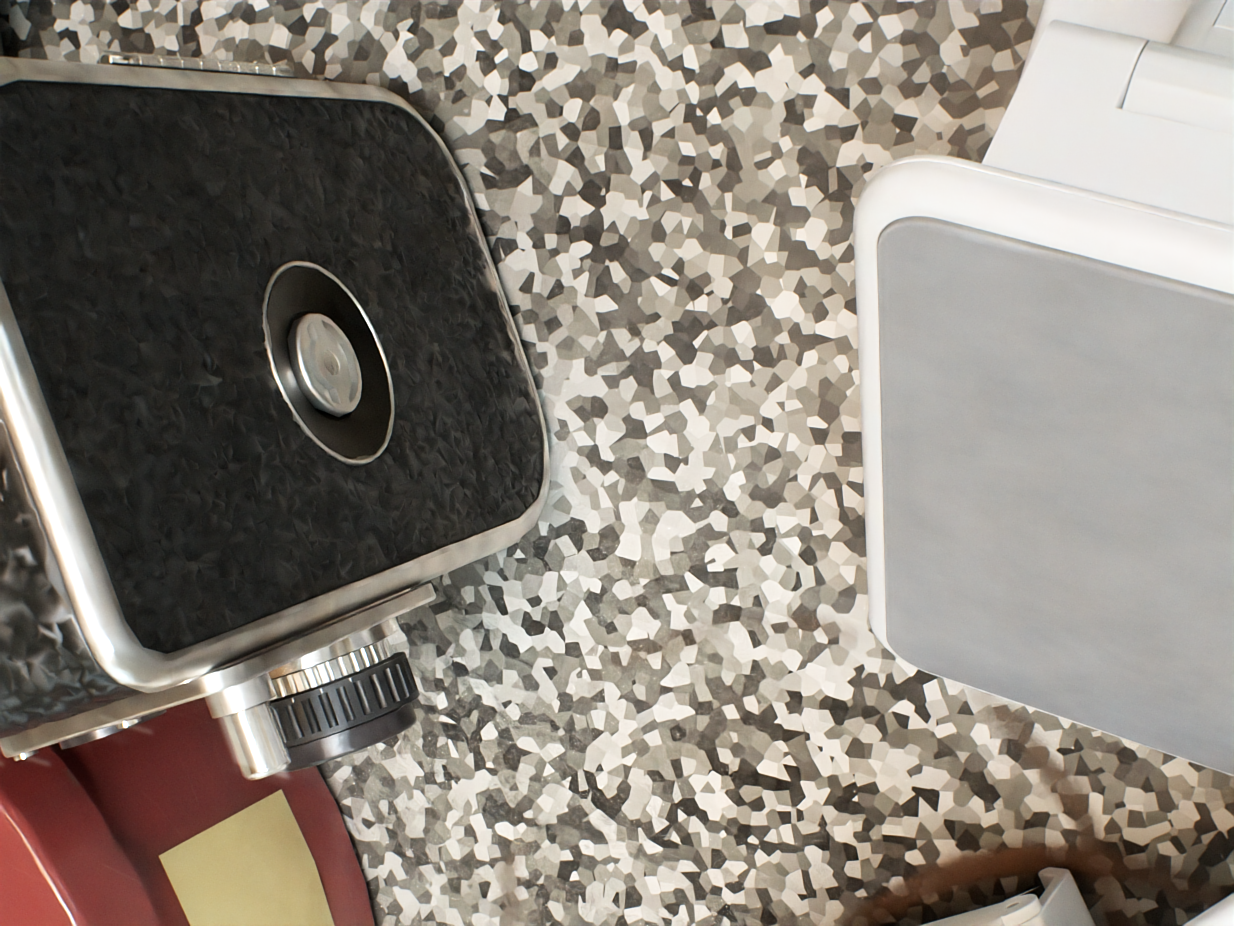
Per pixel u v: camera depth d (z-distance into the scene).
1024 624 0.243
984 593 0.241
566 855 0.322
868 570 0.253
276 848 0.317
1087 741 0.282
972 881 0.294
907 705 0.292
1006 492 0.219
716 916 0.313
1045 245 0.181
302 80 0.266
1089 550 0.222
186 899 0.294
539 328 0.303
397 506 0.256
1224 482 0.199
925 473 0.223
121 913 0.278
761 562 0.297
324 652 0.241
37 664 0.204
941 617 0.252
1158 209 0.177
